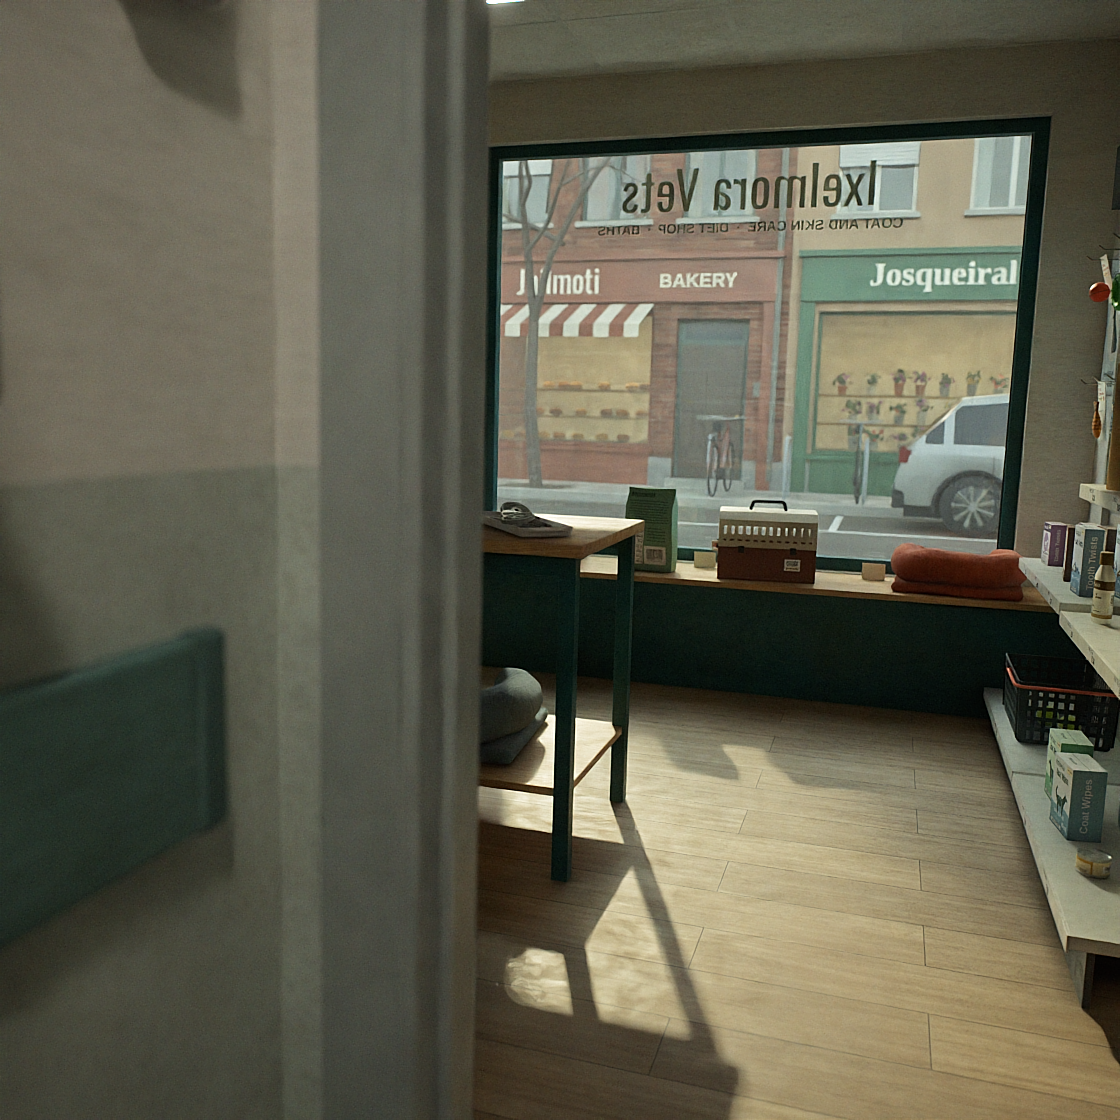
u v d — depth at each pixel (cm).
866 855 266.3
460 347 81.0
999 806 302.5
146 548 68.6
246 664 80.4
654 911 233.5
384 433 78.7
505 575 442.4
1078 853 226.2
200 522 73.8
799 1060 181.0
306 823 85.9
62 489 61.3
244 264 76.8
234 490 77.4
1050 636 380.3
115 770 64.0
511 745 263.7
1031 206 406.9
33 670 60.1
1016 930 229.2
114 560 65.9
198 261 71.7
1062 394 407.1
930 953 218.4
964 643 389.6
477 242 85.9
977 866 261.5
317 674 83.9
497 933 221.9
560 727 242.2
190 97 69.8
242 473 78.2
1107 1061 183.1
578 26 389.3
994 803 304.7
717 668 419.4
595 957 213.2
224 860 79.3
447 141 79.1
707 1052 182.6
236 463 77.4
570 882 246.7
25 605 59.3
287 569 83.5
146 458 68.1
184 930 75.2
